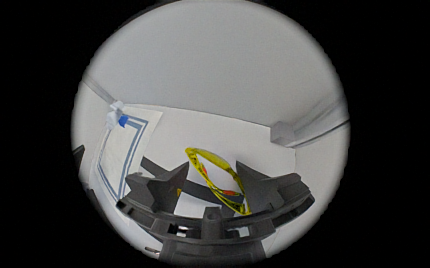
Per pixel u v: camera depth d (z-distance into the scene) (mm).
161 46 63
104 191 110
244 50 56
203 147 159
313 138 78
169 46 64
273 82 75
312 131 70
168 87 139
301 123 96
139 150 167
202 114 190
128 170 145
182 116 194
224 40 52
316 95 52
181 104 187
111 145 185
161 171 145
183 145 164
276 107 108
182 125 183
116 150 174
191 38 55
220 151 153
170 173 76
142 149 168
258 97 107
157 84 135
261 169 130
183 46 64
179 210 110
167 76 113
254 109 133
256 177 65
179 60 83
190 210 110
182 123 186
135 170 146
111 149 176
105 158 166
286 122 126
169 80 121
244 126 168
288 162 124
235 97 124
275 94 89
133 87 154
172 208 60
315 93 51
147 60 82
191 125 181
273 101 101
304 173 86
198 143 163
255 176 67
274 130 139
